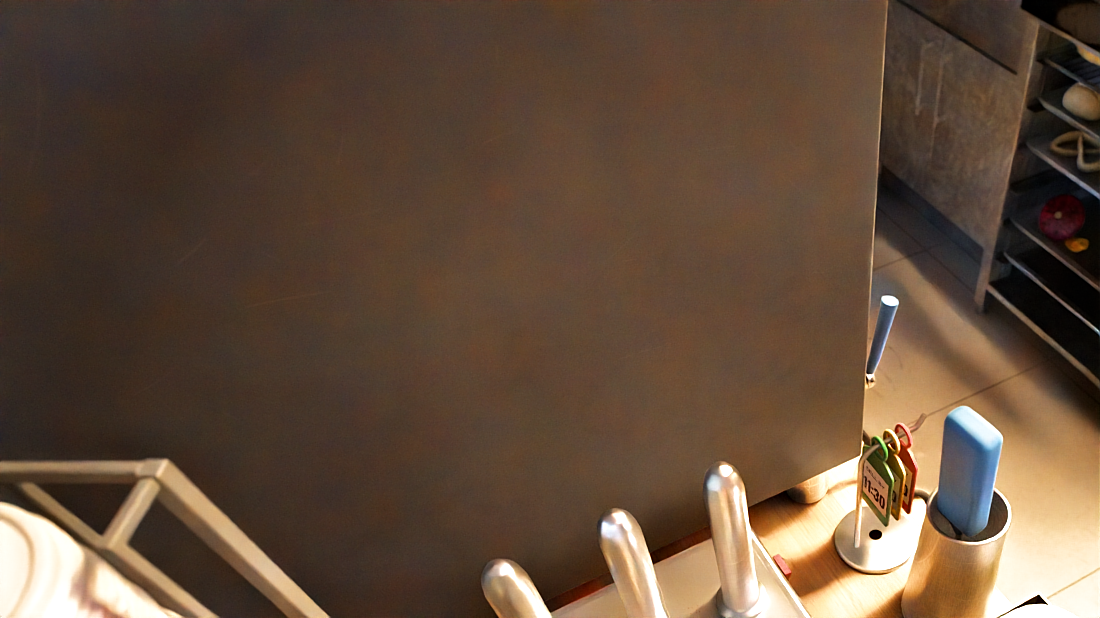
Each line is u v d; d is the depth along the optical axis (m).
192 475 0.390
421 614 0.542
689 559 0.591
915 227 2.579
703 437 0.563
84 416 0.346
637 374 0.490
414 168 0.344
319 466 0.422
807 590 0.668
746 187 0.436
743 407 0.562
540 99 0.350
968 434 0.467
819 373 0.578
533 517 0.532
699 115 0.393
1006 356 2.217
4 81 0.262
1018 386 2.148
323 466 0.423
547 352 0.445
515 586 0.417
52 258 0.301
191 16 0.274
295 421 0.397
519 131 0.355
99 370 0.336
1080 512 1.897
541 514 0.534
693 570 0.586
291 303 0.357
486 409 0.451
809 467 0.656
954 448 0.484
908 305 2.351
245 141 0.306
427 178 0.349
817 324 0.541
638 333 0.468
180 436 0.373
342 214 0.342
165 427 0.367
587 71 0.352
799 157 0.440
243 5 0.279
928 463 1.992
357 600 0.503
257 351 0.364
